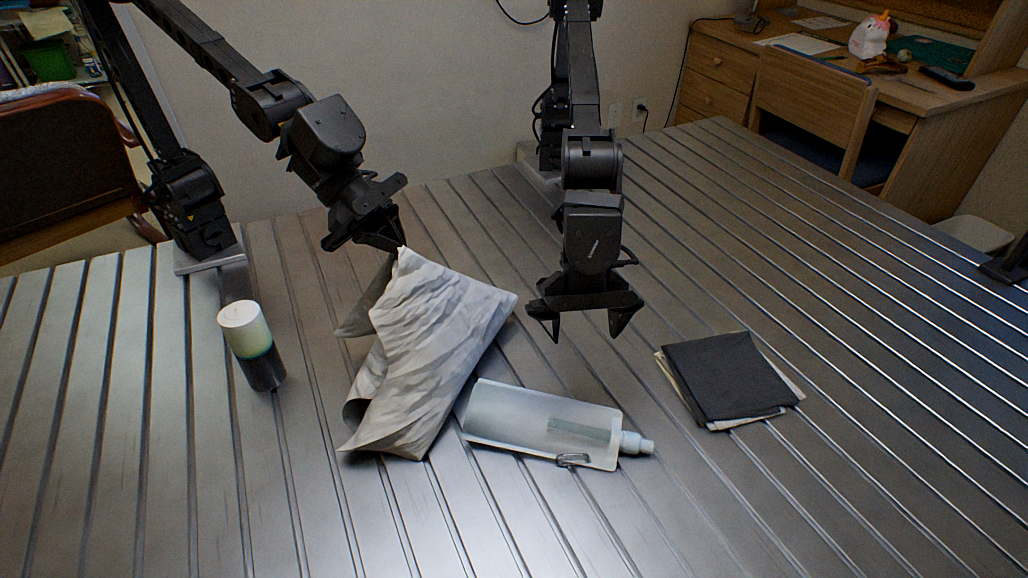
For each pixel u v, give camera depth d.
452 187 1.351
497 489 0.732
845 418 0.828
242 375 0.884
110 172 1.917
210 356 0.916
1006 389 0.858
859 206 1.260
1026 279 1.059
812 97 1.846
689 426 0.806
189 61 1.652
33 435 0.801
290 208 2.064
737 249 1.137
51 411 0.833
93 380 0.878
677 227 1.199
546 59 2.172
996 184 2.047
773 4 2.472
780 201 1.278
